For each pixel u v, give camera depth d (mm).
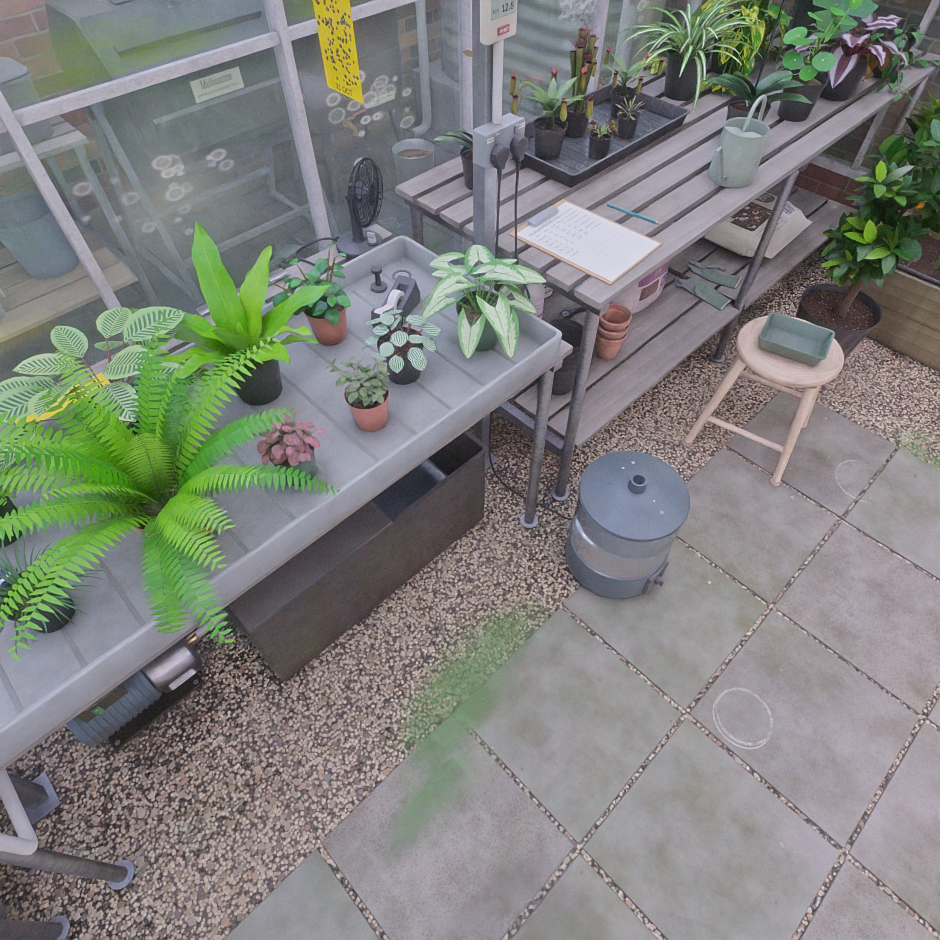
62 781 1599
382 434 1281
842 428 2294
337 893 1443
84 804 1566
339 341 1448
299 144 1553
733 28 1936
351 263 1545
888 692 1714
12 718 881
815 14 1912
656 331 2242
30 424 969
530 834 1512
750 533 2024
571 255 1534
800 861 1472
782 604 1871
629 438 2282
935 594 1886
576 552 1836
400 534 1715
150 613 1044
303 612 1587
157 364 956
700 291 2370
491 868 1470
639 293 2218
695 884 1447
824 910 1414
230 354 1166
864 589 1899
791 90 1911
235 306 1244
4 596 989
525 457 2233
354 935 1395
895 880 1447
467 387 1361
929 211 1920
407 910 1422
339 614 1734
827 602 1874
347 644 1814
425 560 1933
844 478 2154
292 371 1398
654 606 1872
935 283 2318
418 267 1631
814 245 2558
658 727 1660
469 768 1603
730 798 1555
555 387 2017
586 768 1600
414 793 1569
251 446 1265
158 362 1007
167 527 921
